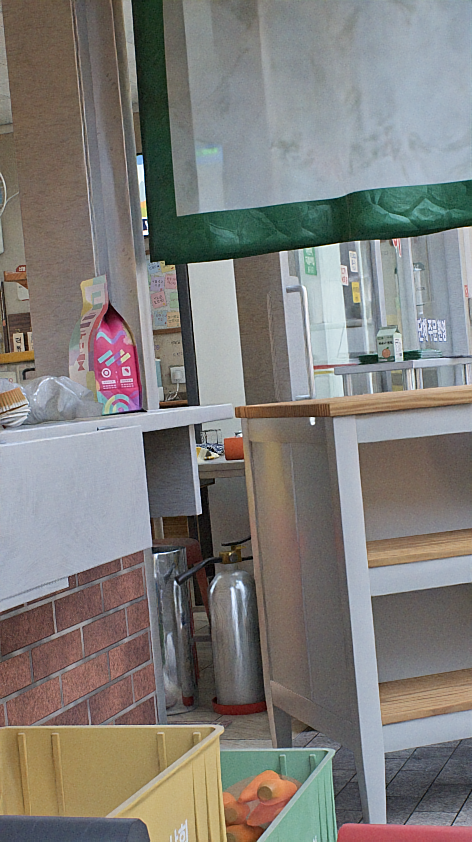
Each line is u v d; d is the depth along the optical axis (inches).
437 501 124.98
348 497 110.09
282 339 147.58
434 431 112.65
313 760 105.09
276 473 124.72
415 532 124.31
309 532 117.96
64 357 109.56
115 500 84.19
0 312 295.24
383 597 123.36
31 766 87.00
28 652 93.97
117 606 107.61
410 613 124.15
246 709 158.18
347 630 111.00
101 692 103.89
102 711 103.81
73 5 107.85
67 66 108.09
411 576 112.01
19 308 294.11
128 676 108.53
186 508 101.66
